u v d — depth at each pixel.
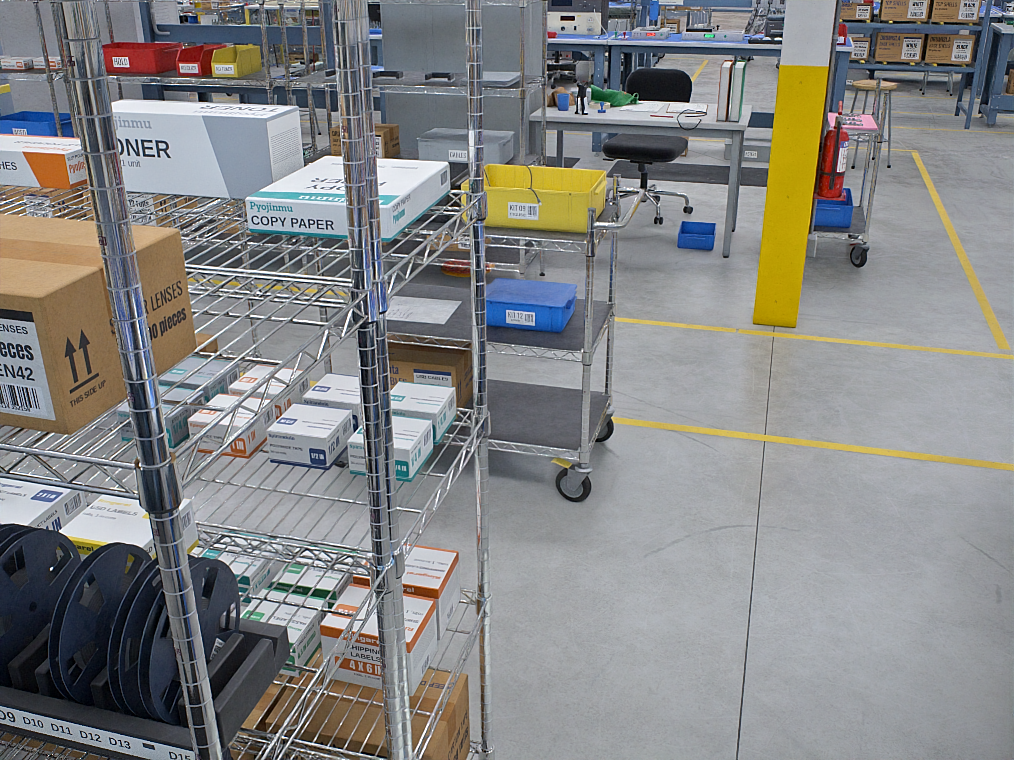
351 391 1.718
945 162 7.842
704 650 2.622
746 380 4.153
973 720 2.380
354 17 1.059
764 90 11.172
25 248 0.911
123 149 1.601
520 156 4.697
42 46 5.149
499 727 2.377
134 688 1.029
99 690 1.063
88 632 1.060
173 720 1.042
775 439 3.678
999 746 2.303
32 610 1.133
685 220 6.358
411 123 5.992
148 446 0.793
